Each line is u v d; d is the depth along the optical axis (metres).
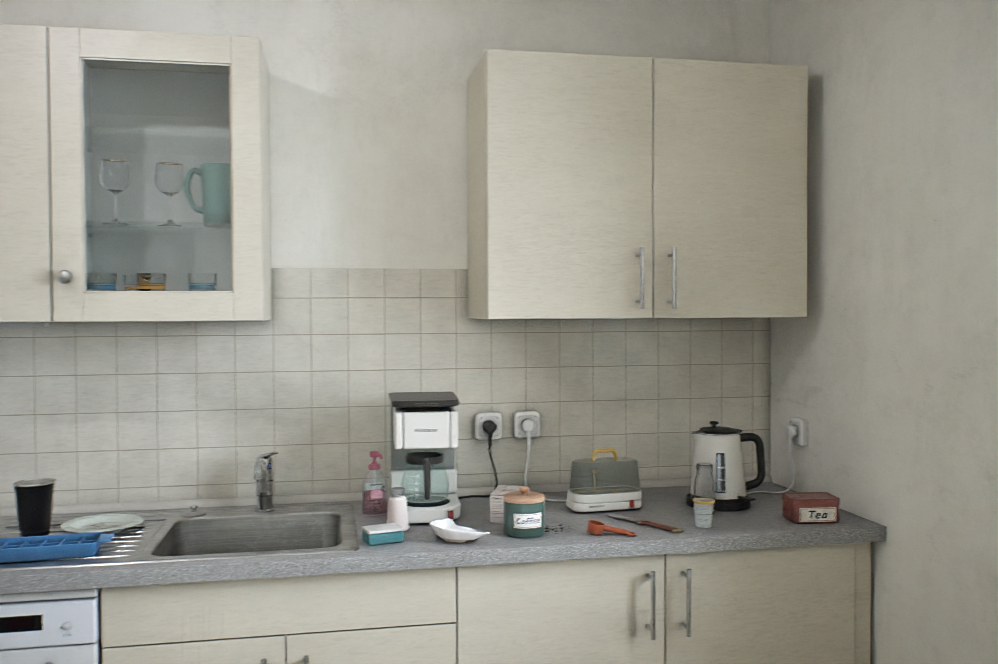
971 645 1.972
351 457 2.611
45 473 2.453
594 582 2.161
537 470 2.719
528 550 2.089
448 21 2.646
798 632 2.268
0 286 2.115
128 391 2.489
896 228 2.220
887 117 2.252
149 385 2.500
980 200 1.933
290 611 2.025
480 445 2.684
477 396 2.678
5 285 2.117
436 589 2.088
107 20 2.466
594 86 2.382
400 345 2.631
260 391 2.558
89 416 2.471
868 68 2.329
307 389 2.583
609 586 2.169
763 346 2.852
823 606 2.280
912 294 2.161
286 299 2.566
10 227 2.117
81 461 2.470
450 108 2.653
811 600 2.273
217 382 2.534
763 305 2.489
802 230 2.507
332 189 2.592
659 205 2.424
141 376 2.495
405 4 2.621
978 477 1.946
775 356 2.829
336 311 2.594
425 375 2.647
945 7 2.038
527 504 2.162
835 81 2.481
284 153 2.564
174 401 2.513
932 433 2.094
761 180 2.480
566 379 2.730
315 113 2.579
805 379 2.651
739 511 2.443
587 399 2.744
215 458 2.538
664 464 2.797
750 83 2.467
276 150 2.560
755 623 2.245
